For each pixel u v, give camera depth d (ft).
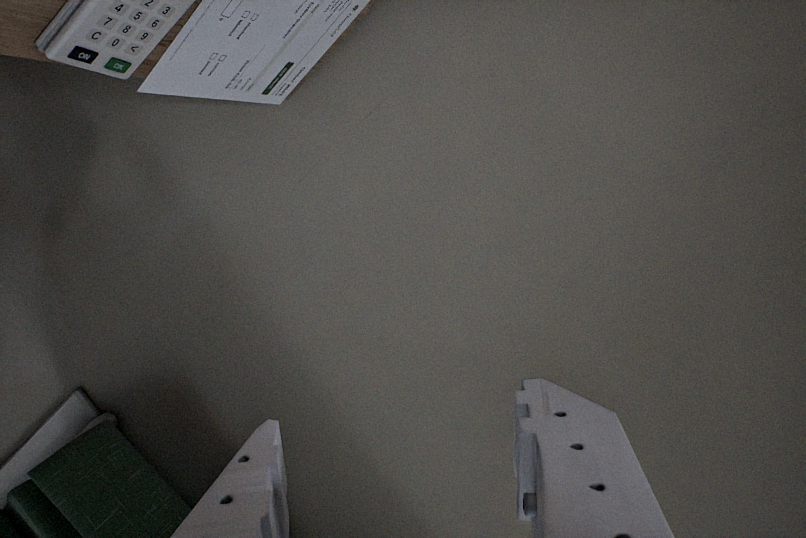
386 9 2.089
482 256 2.157
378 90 2.157
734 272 1.901
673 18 1.814
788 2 1.714
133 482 2.288
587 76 1.924
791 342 1.889
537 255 2.092
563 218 2.038
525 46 1.966
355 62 2.164
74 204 2.726
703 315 1.956
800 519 1.987
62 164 2.701
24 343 3.017
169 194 2.545
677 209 1.918
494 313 2.186
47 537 2.252
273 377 2.563
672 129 1.876
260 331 2.537
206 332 2.631
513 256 2.120
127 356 2.810
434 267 2.225
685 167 1.886
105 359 2.859
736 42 1.774
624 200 1.964
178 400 2.763
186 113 2.437
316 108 2.249
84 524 2.106
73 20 1.072
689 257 1.935
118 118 2.551
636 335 2.038
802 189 1.795
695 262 1.932
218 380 2.663
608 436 0.303
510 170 2.063
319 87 2.228
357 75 2.171
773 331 1.899
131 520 2.202
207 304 2.598
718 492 2.056
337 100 2.215
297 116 2.281
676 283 1.963
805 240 1.820
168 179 2.531
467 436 2.322
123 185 2.614
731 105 1.811
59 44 1.089
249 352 2.577
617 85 1.901
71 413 2.936
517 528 2.333
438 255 2.210
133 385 2.835
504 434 2.270
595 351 2.095
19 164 2.785
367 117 2.191
